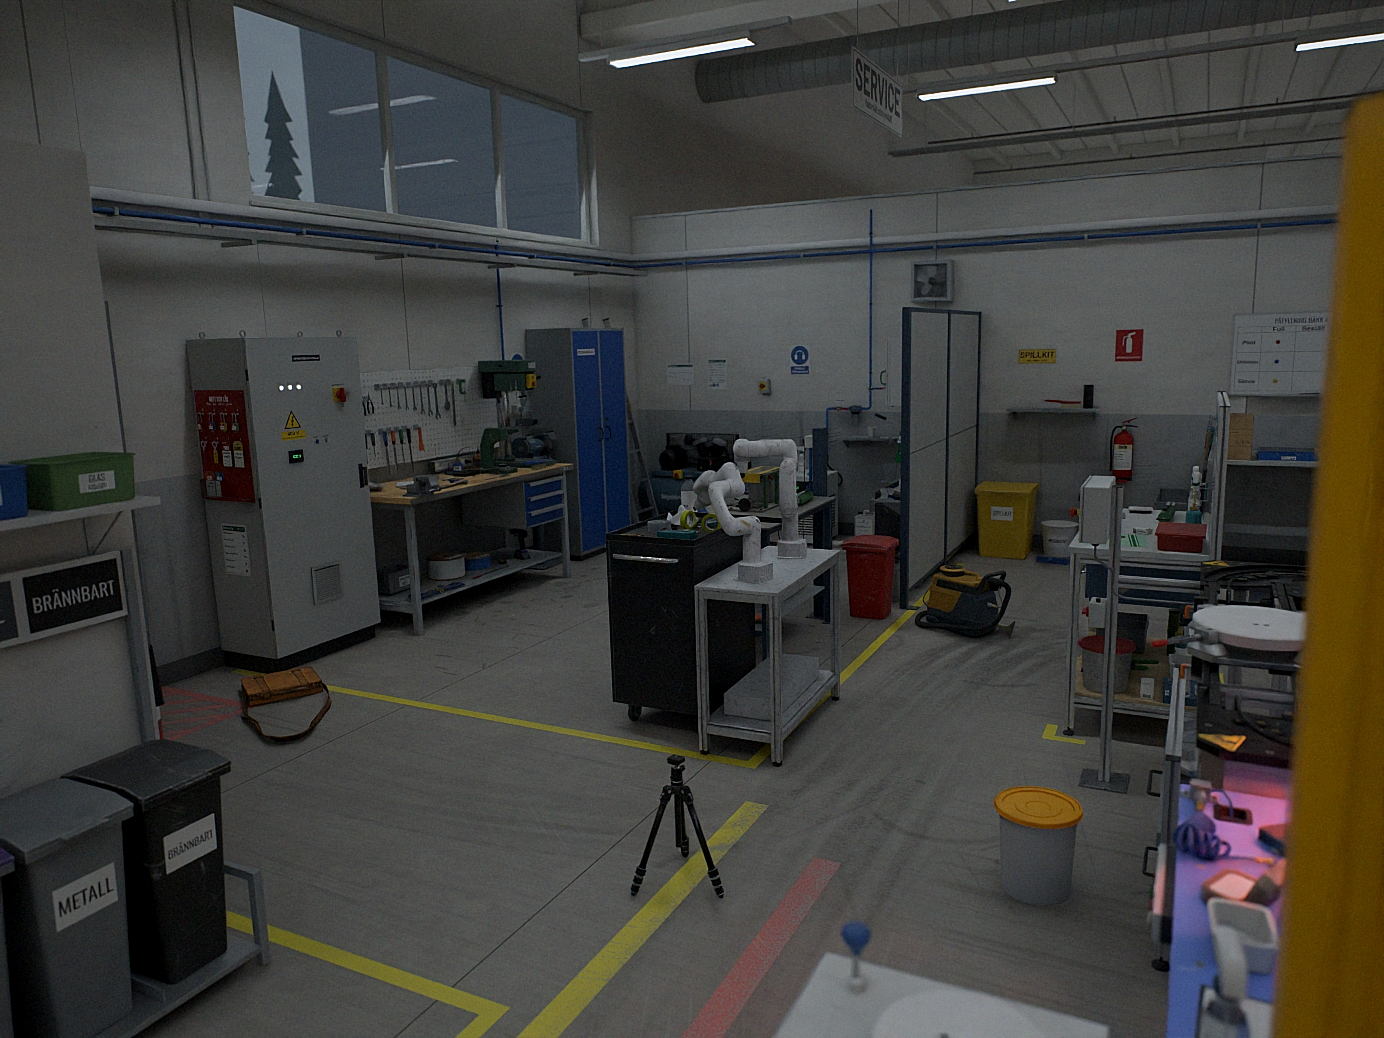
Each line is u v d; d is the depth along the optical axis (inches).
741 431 375.13
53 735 111.85
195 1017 108.64
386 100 270.91
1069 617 174.88
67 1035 99.35
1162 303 304.42
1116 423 315.90
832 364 354.77
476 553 292.58
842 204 343.59
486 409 307.12
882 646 232.07
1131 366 311.23
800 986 111.21
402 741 183.38
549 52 329.41
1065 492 326.35
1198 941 64.64
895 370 257.42
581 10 344.44
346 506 236.63
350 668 226.10
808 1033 59.31
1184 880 71.81
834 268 348.62
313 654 232.74
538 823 150.63
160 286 211.74
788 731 171.37
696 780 163.95
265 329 235.97
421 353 283.36
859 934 61.85
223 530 221.96
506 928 123.72
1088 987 109.78
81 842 98.60
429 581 274.33
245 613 223.47
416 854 142.36
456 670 222.79
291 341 219.79
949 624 238.99
